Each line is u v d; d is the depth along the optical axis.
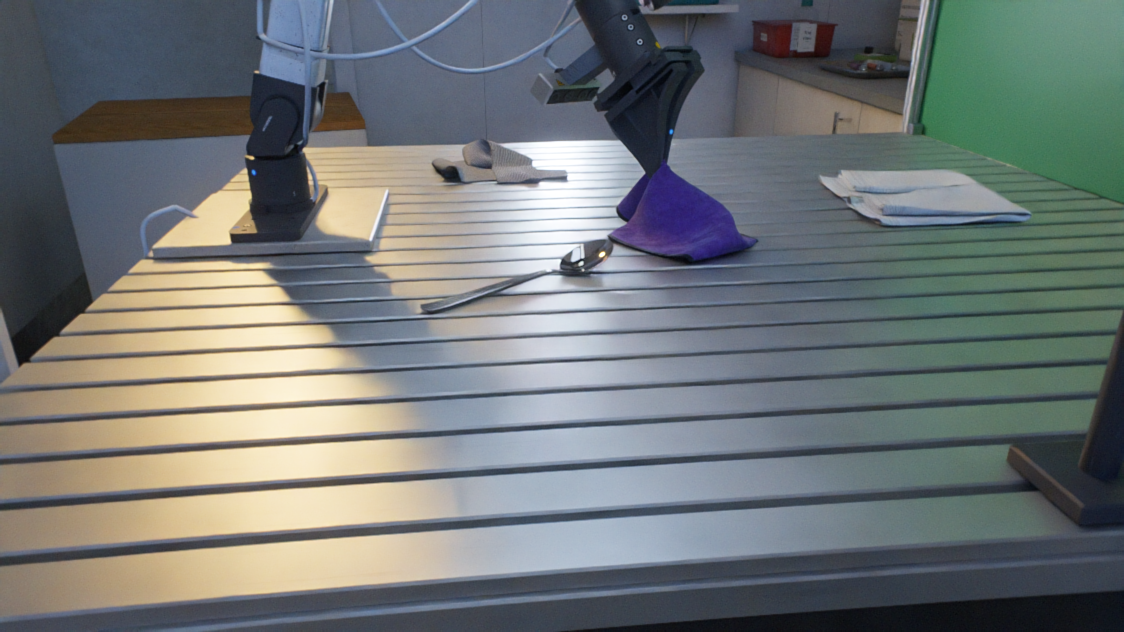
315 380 0.568
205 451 0.485
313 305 0.696
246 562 0.394
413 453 0.481
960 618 0.433
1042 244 0.837
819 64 2.319
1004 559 0.412
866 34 2.925
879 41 2.940
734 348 0.613
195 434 0.503
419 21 2.758
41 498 0.445
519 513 0.428
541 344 0.620
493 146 1.184
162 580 0.383
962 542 0.406
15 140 2.461
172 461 0.475
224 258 0.811
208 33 3.825
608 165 1.194
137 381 0.571
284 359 0.599
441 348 0.615
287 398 0.544
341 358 0.600
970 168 1.154
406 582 0.380
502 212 0.963
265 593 0.374
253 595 0.374
